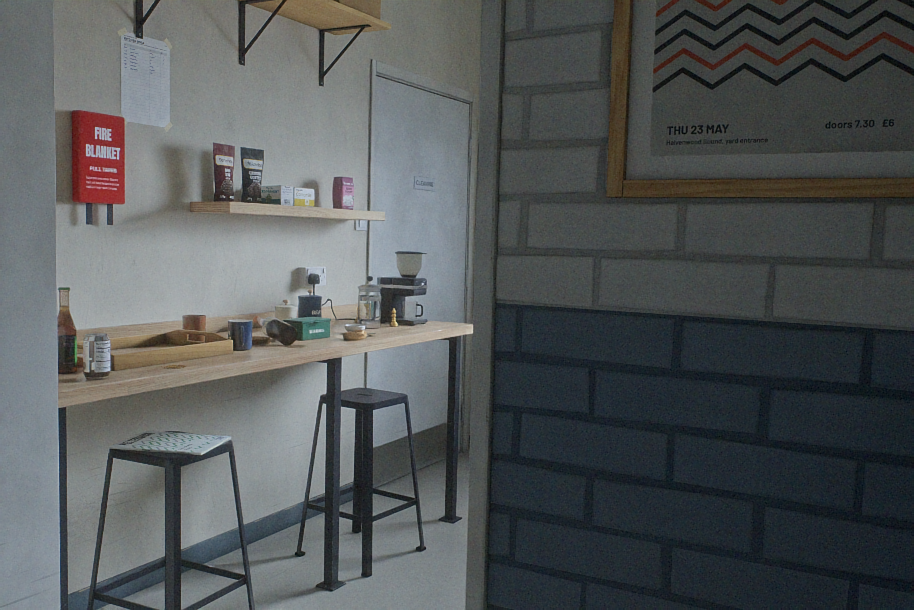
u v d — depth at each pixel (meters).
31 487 1.933
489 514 1.272
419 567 3.398
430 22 4.604
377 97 4.225
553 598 1.231
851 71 0.994
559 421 1.209
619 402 1.166
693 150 1.085
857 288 1.015
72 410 2.827
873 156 0.988
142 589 3.112
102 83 2.849
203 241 3.283
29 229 1.890
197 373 2.458
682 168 1.094
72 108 2.758
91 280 2.860
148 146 3.029
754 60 1.044
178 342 2.885
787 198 1.051
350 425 4.195
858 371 1.021
